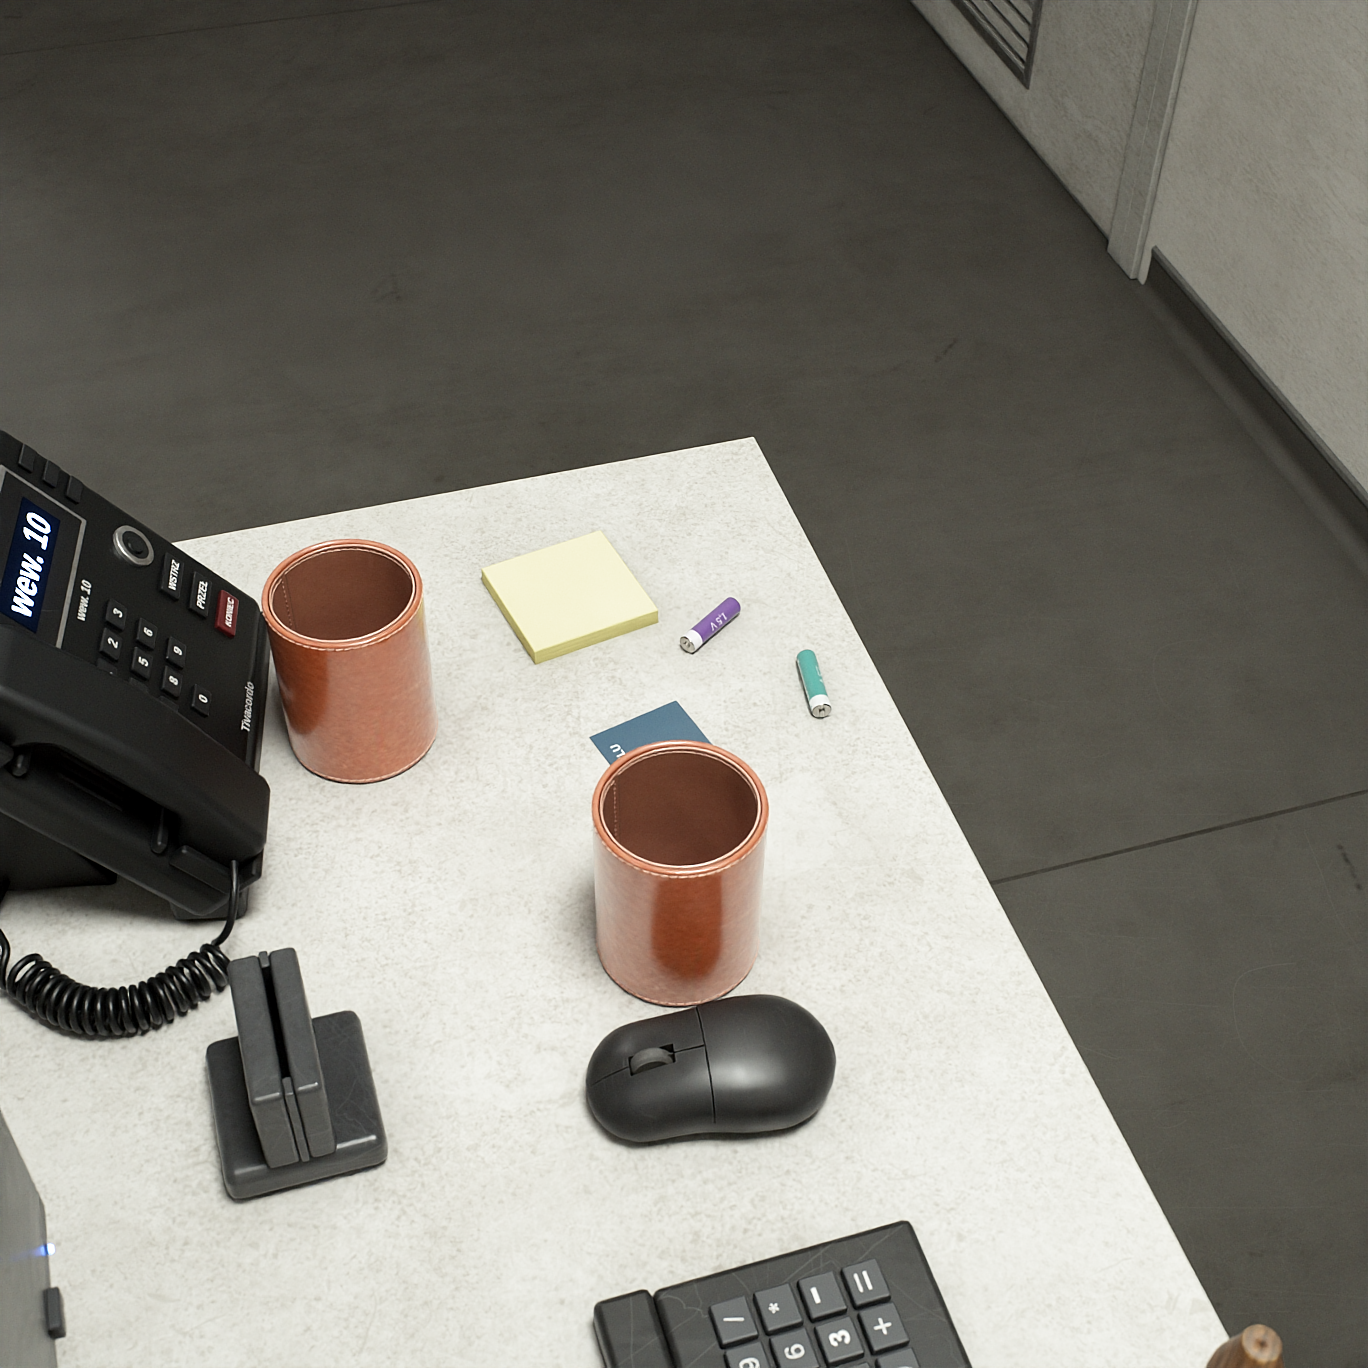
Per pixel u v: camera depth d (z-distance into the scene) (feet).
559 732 3.305
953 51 10.085
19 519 2.990
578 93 9.721
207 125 9.441
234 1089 2.712
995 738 6.616
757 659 3.438
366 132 9.417
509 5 10.383
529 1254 2.619
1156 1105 5.595
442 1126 2.757
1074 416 7.901
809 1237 2.643
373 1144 2.661
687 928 2.760
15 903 3.027
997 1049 2.864
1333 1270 5.236
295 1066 2.538
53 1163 2.705
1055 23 8.889
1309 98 7.073
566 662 3.425
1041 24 9.026
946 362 8.151
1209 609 7.092
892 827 3.166
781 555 3.637
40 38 10.041
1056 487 7.576
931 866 3.109
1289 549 7.336
